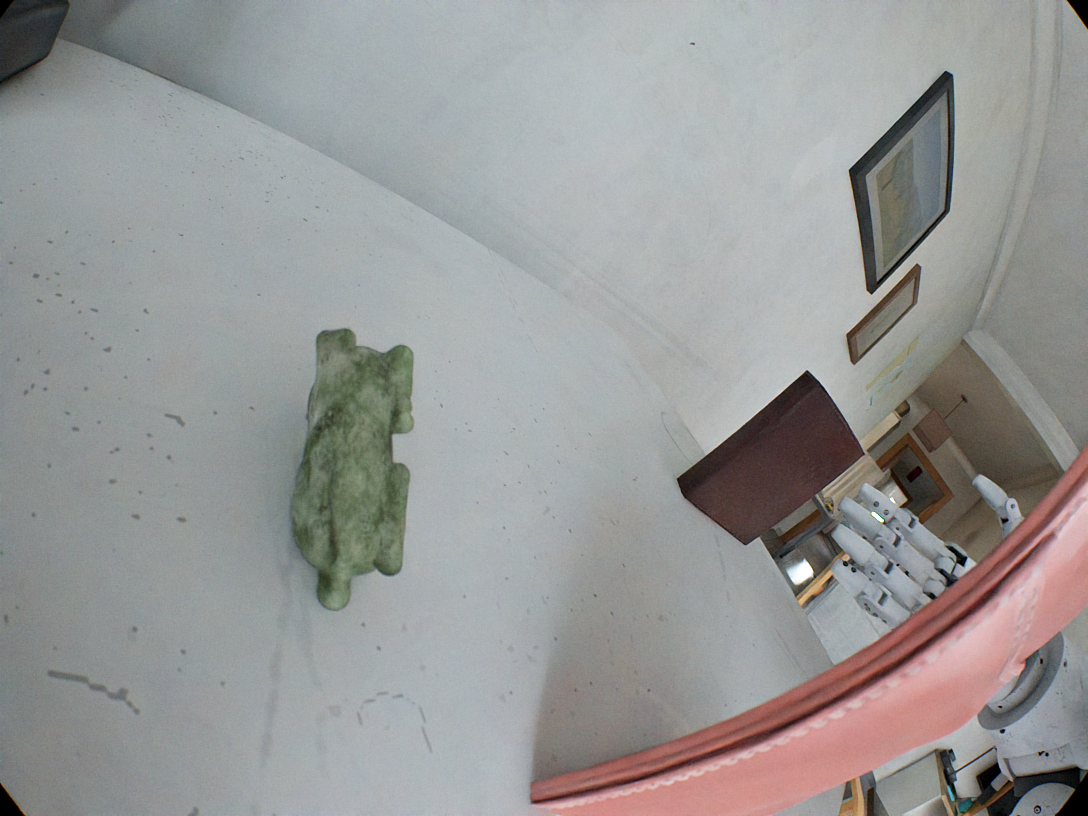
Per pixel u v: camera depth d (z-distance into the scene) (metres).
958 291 1.384
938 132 0.575
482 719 0.078
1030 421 1.684
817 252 0.758
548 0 0.304
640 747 0.098
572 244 0.546
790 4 0.347
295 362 0.112
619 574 0.155
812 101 0.475
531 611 0.112
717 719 0.129
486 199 0.454
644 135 0.456
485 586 0.108
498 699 0.085
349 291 0.155
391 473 0.084
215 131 0.155
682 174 0.517
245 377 0.095
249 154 0.166
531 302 0.318
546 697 0.093
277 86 0.278
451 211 0.449
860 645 1.251
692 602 0.179
